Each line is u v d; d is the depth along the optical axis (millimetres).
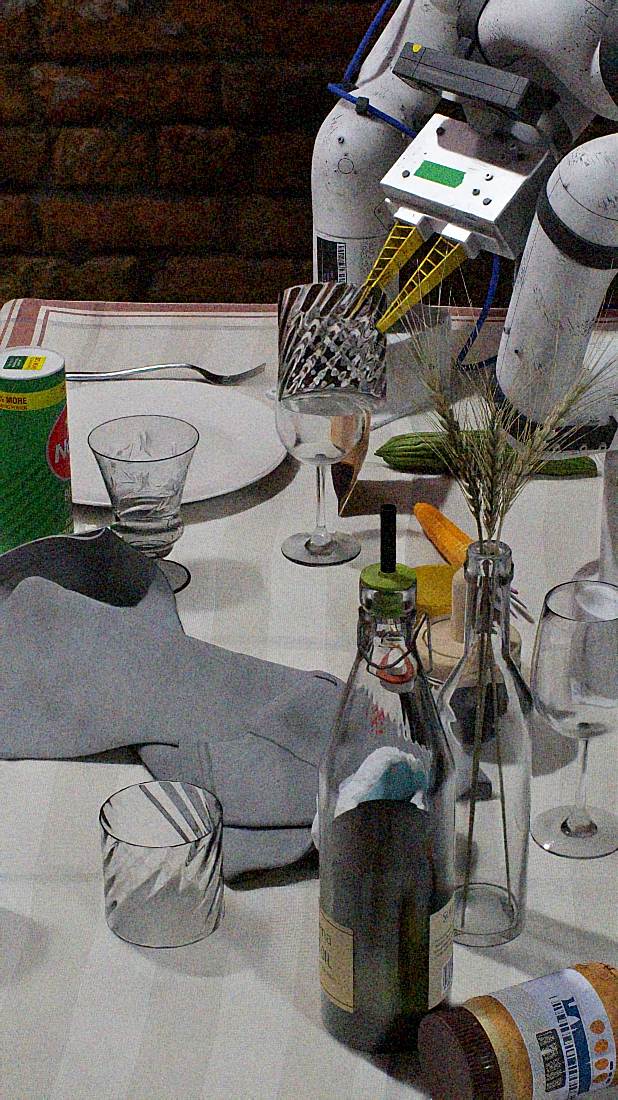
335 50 3198
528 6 1887
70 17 3184
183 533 2286
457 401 2530
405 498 2343
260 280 3327
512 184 1928
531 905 1787
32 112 3254
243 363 2616
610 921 1769
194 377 2586
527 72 1963
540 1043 1553
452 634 1940
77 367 2610
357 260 2439
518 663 1938
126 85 3221
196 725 1971
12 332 2679
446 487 2363
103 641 2065
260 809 1869
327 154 2401
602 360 1901
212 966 1729
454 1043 1548
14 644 2098
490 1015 1559
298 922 1772
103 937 1758
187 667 2041
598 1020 1569
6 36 3202
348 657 2091
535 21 1880
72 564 2181
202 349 2648
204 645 2062
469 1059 1538
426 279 1935
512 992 1579
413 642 1545
